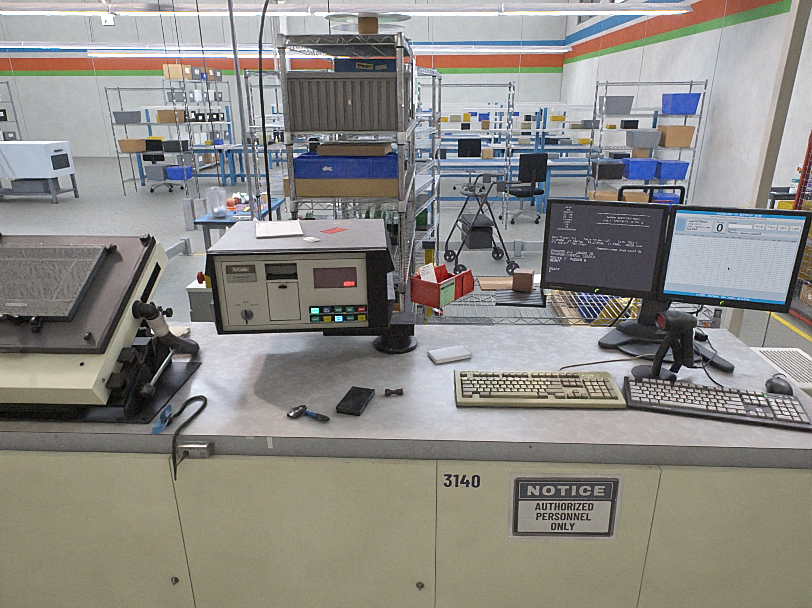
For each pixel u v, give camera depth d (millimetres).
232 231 1821
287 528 1496
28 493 1495
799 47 2369
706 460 1393
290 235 1747
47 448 1474
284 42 1988
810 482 1370
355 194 2252
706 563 1471
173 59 16107
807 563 1455
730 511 1411
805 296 4466
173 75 12922
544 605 1548
